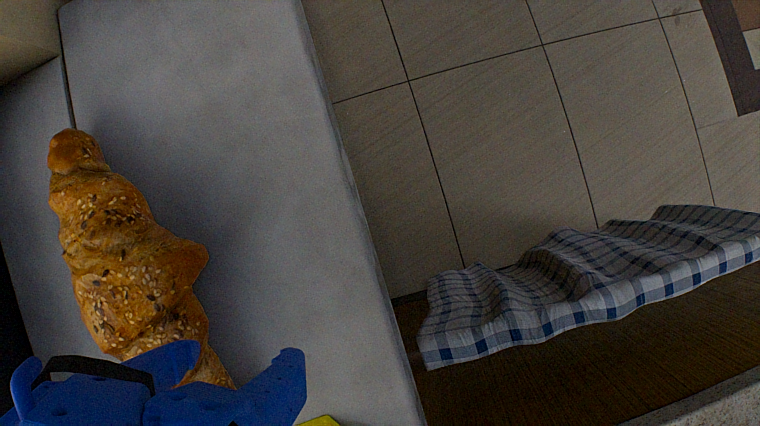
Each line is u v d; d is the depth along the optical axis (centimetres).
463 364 63.3
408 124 118.4
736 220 50.1
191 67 25.2
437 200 118.5
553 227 116.0
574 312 43.2
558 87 114.6
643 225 62.5
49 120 26.0
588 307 43.0
